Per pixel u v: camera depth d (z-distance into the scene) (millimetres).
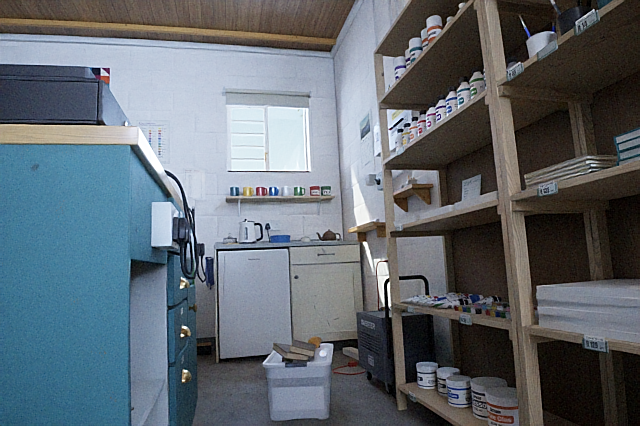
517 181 1153
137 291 1120
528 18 1330
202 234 3717
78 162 686
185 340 1435
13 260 642
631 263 1130
